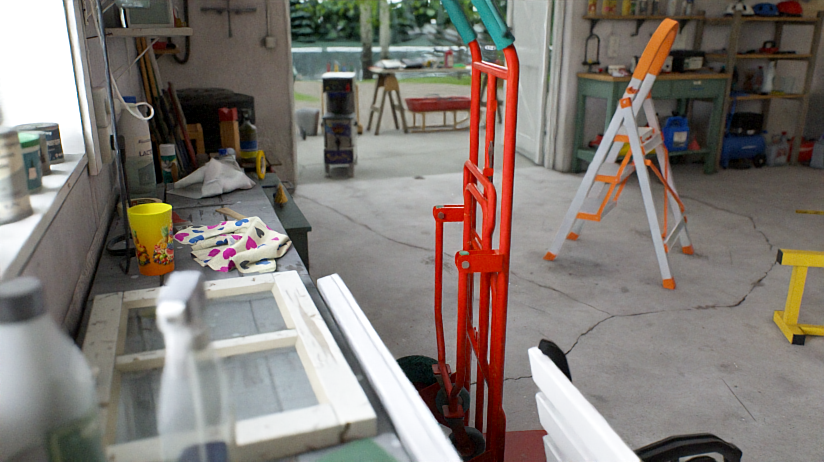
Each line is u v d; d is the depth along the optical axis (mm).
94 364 868
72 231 1113
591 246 3759
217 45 4429
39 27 1241
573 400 881
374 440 760
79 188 1229
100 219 1465
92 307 1043
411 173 5586
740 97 5489
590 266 3449
